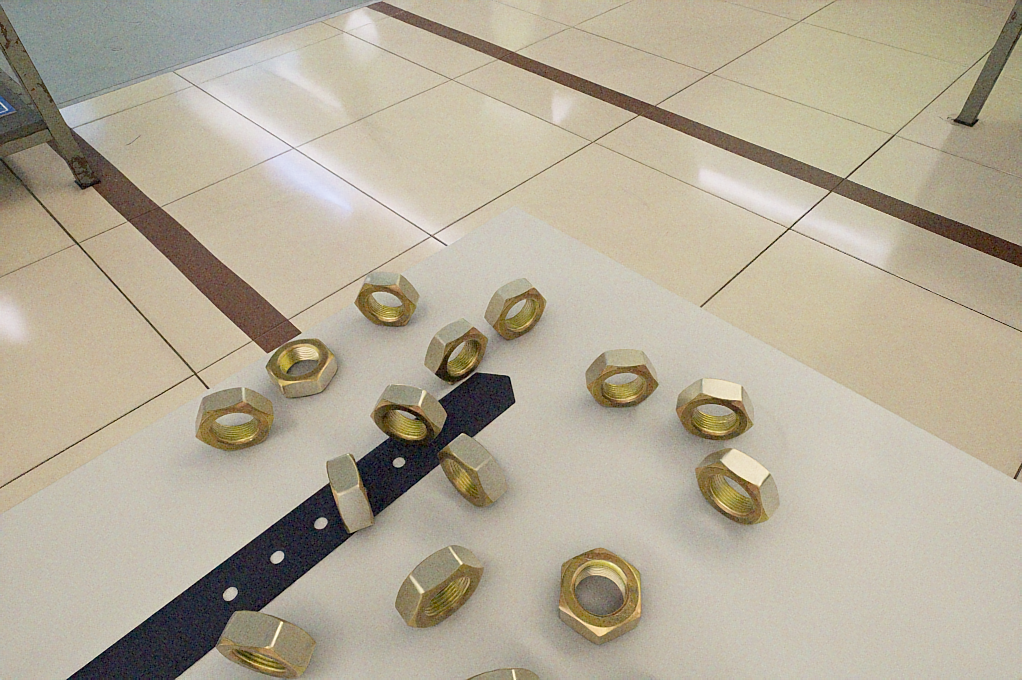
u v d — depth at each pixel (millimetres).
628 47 1899
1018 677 326
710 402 402
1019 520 385
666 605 354
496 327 476
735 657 335
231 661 338
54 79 1822
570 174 1430
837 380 1008
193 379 1034
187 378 1038
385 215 1336
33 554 382
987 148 1472
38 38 2034
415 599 321
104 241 1293
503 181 1416
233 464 423
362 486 362
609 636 336
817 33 1943
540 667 333
